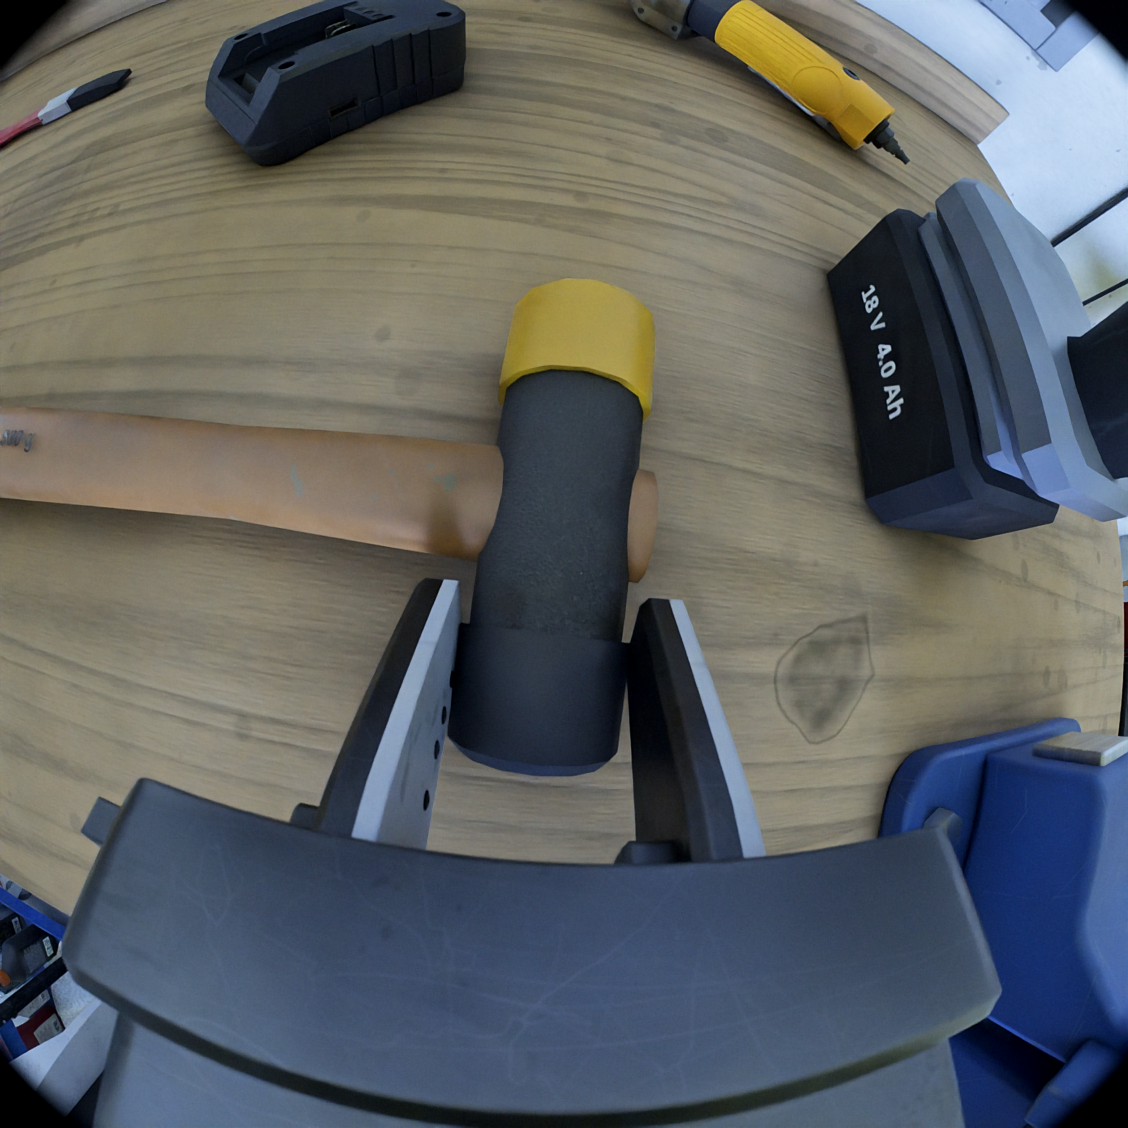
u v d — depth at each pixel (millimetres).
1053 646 167
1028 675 160
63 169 110
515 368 100
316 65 97
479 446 102
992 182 248
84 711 97
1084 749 98
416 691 67
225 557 113
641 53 176
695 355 145
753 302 153
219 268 122
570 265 142
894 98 236
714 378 145
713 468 140
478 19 163
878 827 135
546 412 95
